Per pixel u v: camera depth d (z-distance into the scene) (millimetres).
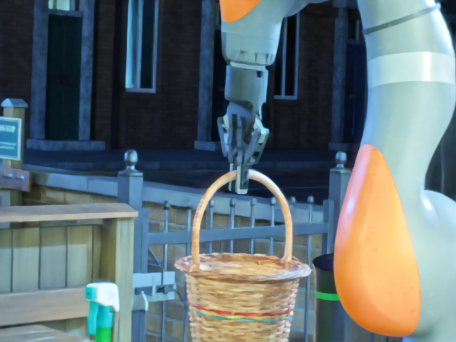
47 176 7333
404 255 1872
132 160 4115
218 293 2278
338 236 1930
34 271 3887
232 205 4477
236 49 2298
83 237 4022
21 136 7463
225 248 6398
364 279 1877
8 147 7420
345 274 1900
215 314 2290
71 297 3948
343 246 1908
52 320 3947
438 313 1903
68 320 3993
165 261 4259
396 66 1927
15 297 3791
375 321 1896
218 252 6438
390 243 1873
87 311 3998
